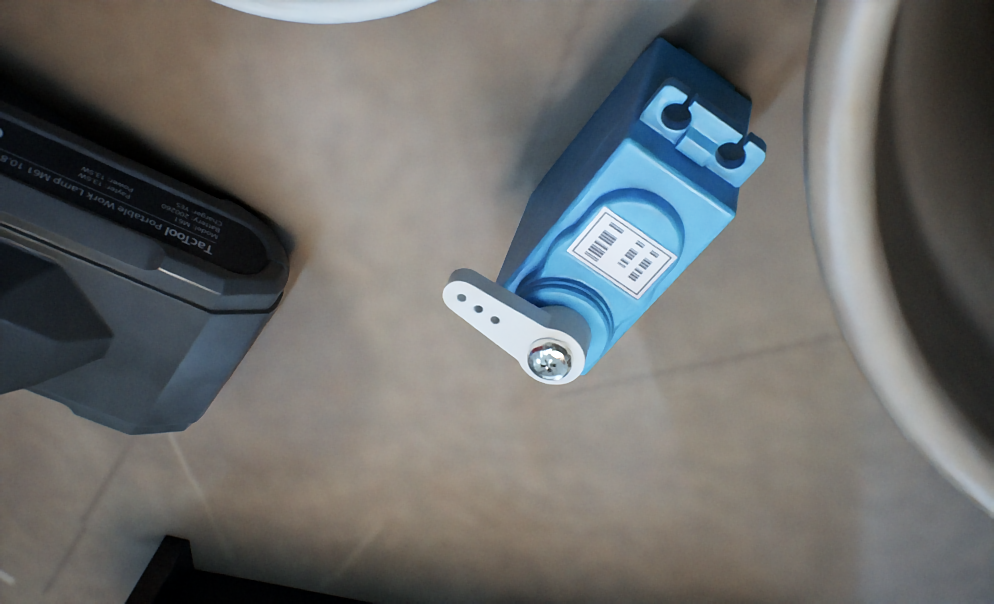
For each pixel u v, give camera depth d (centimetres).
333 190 24.7
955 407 12.4
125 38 23.8
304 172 24.6
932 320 12.7
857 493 26.0
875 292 11.7
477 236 24.5
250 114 24.1
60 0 23.7
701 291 24.1
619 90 21.5
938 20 13.0
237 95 24.0
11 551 33.3
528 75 22.4
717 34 21.2
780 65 21.3
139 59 24.0
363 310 26.2
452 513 28.9
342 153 24.2
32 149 23.2
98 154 23.9
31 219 22.5
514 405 26.7
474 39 22.2
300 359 27.3
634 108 19.3
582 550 28.6
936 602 27.1
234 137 24.5
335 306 26.3
